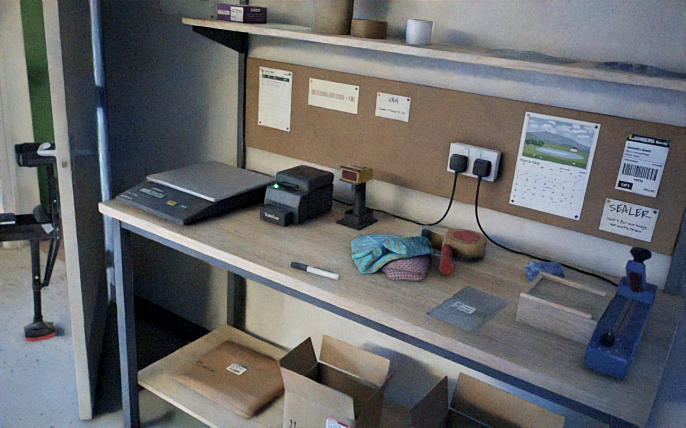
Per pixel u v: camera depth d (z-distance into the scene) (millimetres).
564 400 1228
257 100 2226
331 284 1501
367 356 1999
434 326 1346
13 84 3374
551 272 1576
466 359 1334
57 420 2270
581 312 1307
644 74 1316
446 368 2077
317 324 2364
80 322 2131
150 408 2372
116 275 2004
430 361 2107
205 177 2013
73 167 1976
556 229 1744
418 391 2169
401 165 1957
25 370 2535
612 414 1143
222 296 2638
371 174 1850
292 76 2110
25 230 2547
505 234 1835
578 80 1610
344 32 1776
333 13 1745
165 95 2520
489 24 1704
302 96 2108
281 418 2032
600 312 1333
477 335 1324
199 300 2734
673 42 1469
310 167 1978
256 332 2573
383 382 1979
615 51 1544
